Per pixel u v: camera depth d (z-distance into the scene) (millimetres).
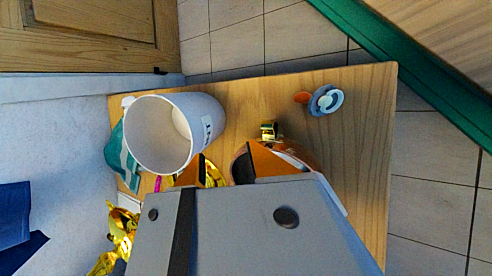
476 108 355
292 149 205
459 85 364
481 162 425
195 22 878
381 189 206
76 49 521
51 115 471
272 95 268
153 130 356
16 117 414
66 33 514
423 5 255
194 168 129
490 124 348
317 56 594
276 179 83
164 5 843
